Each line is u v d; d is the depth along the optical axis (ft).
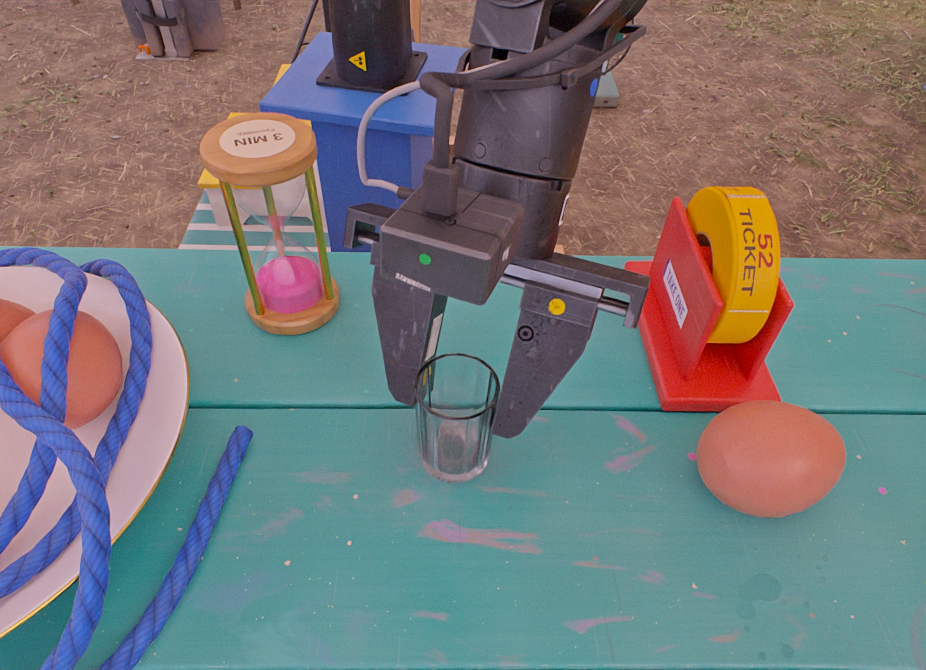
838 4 9.480
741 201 1.206
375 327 1.457
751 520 1.162
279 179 1.157
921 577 1.102
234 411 1.289
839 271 1.638
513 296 1.541
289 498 1.163
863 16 9.184
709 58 8.133
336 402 1.314
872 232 5.777
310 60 2.199
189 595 1.042
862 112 7.284
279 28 8.373
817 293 1.579
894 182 6.335
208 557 1.086
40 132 6.496
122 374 1.201
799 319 1.516
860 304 1.557
